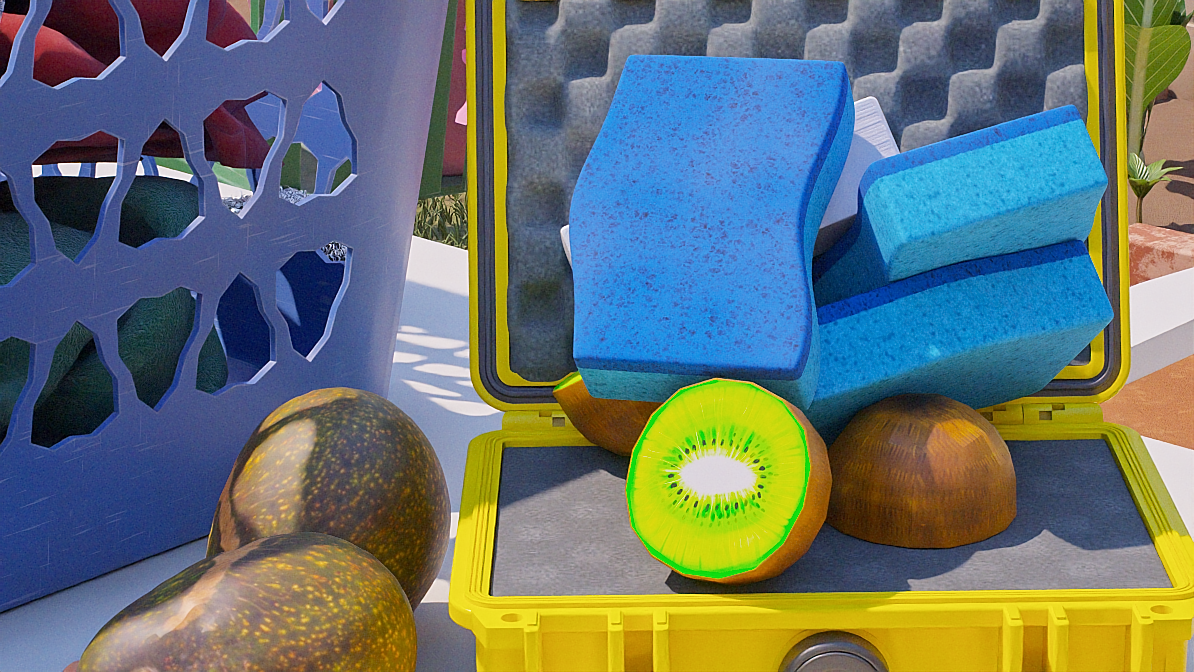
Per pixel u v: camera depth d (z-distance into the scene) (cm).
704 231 82.3
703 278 81.6
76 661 90.0
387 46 100.3
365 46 99.4
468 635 93.5
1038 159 82.5
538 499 86.8
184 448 99.2
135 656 79.0
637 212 83.0
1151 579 80.4
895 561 81.9
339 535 88.0
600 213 83.2
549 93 93.5
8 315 91.5
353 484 88.4
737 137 83.5
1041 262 85.7
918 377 84.2
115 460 97.0
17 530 94.7
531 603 78.9
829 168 83.8
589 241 82.9
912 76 93.0
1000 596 78.8
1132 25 364.9
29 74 89.0
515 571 81.7
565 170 93.0
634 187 83.4
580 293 82.2
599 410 87.4
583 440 91.1
